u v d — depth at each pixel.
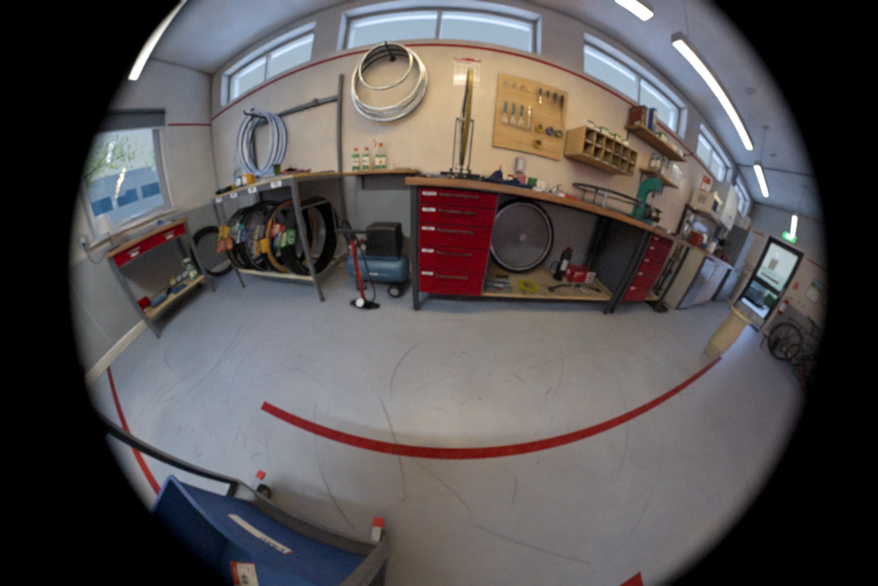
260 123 0.944
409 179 0.852
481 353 1.032
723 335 0.579
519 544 0.212
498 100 1.040
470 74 0.586
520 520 0.294
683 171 1.030
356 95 0.912
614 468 0.372
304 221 1.561
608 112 0.953
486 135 1.210
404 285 1.614
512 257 1.761
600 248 1.598
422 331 1.159
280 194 1.389
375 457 0.495
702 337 0.923
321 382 0.738
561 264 1.473
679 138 0.845
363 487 0.380
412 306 1.372
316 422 0.557
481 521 0.307
